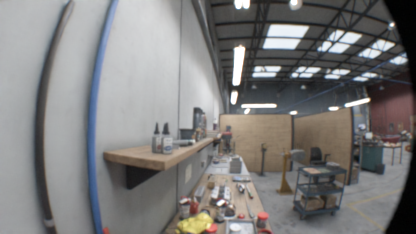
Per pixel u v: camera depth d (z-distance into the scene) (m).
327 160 3.230
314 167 1.955
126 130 0.523
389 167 1.834
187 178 1.290
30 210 0.174
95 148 0.347
